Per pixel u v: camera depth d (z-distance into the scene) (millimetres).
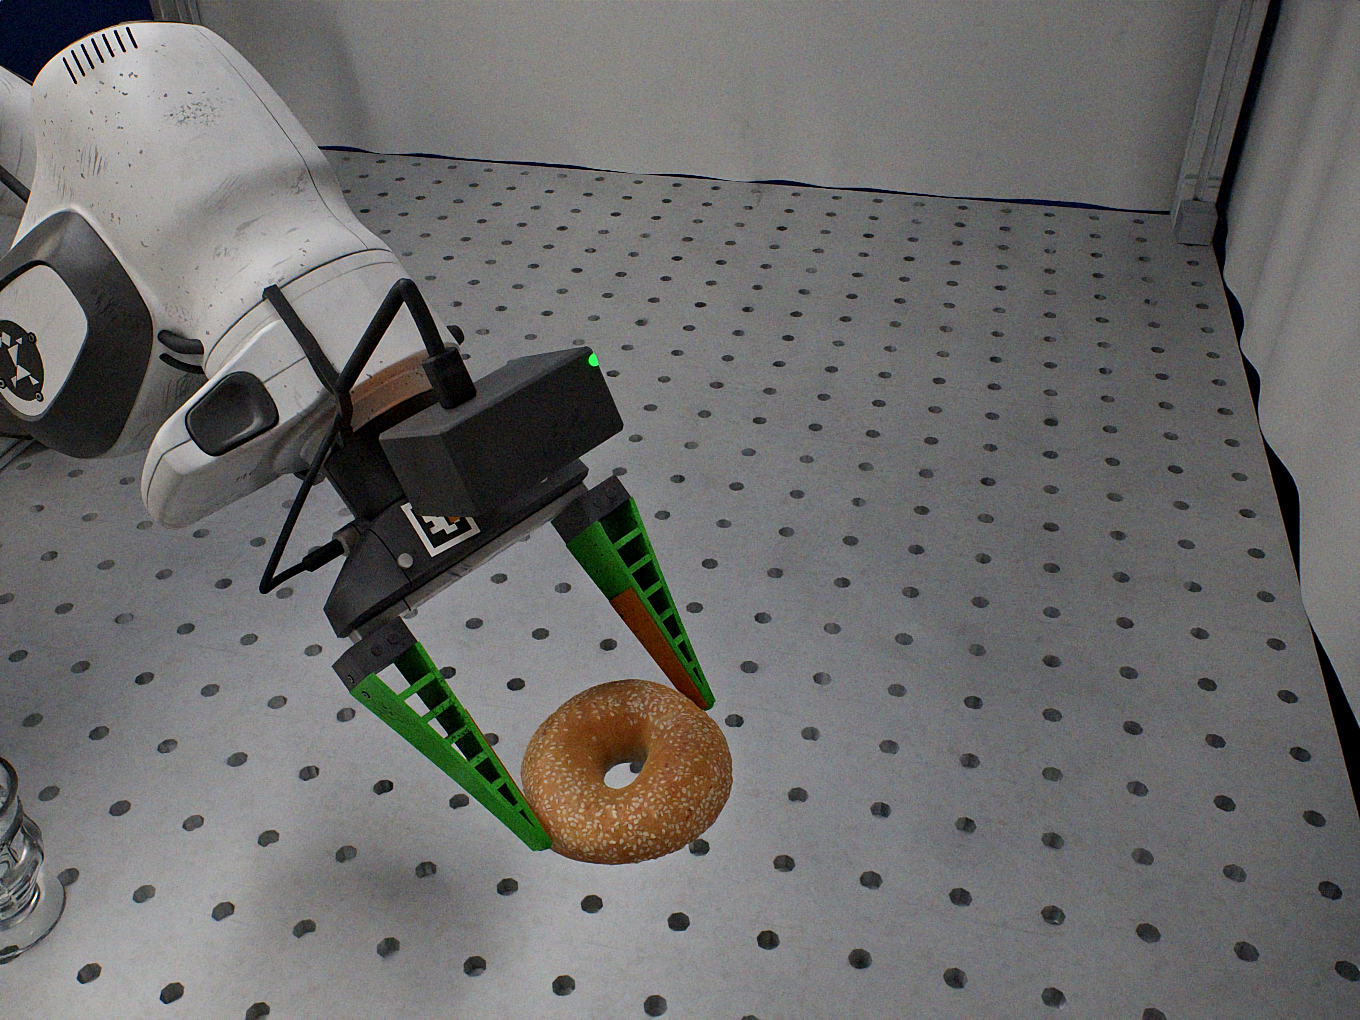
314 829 720
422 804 734
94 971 656
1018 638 842
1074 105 1378
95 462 1035
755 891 681
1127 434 1044
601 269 1319
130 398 480
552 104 1522
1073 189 1435
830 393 1106
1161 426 1053
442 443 378
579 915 670
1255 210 1200
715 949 652
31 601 891
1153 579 890
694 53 1439
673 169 1532
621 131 1512
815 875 689
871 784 741
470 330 1213
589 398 411
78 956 655
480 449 385
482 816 726
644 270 1315
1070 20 1327
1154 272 1292
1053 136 1405
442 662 832
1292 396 987
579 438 409
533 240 1382
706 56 1435
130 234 450
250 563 922
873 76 1408
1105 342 1174
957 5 1335
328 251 448
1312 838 703
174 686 818
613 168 1545
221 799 739
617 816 450
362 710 797
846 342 1181
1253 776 741
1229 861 692
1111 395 1095
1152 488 980
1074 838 706
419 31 1505
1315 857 693
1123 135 1377
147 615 876
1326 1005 620
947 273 1298
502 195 1489
